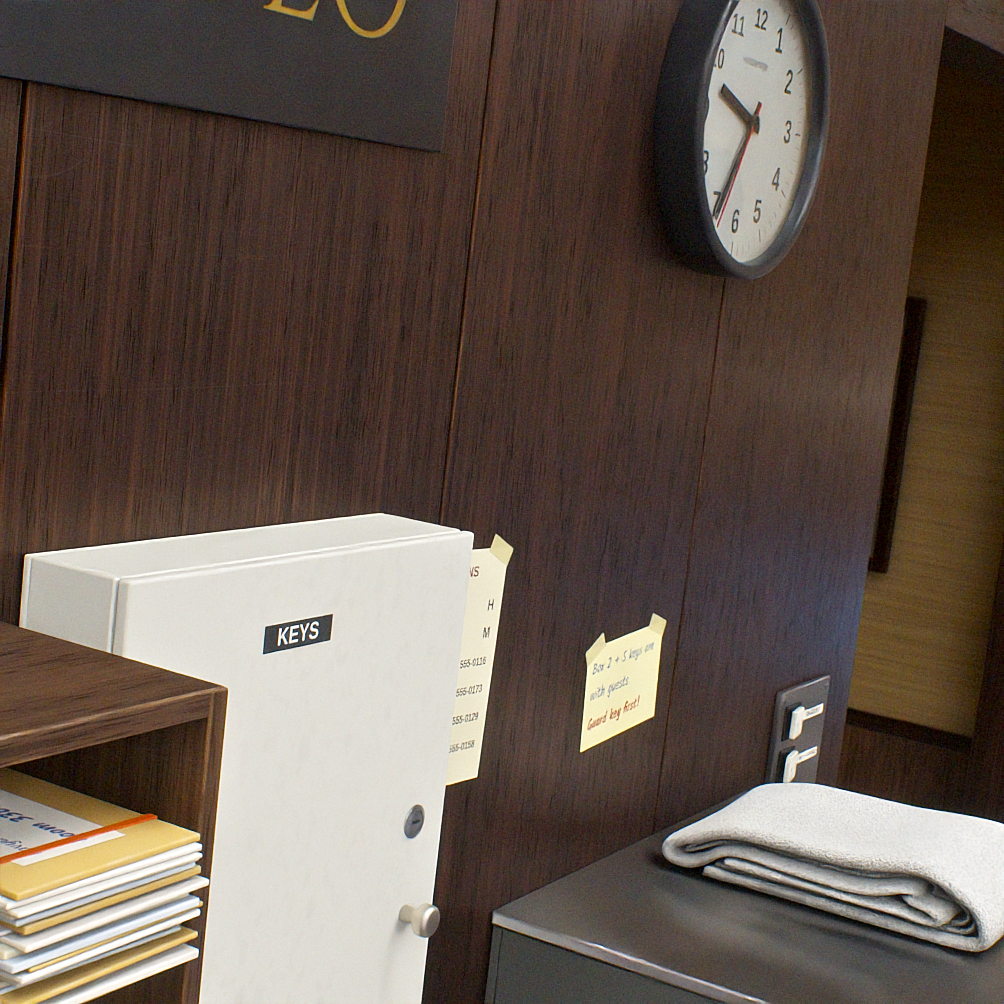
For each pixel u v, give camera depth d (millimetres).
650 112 1634
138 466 1146
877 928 1700
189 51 1109
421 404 1404
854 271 2118
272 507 1269
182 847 805
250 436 1235
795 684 2183
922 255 3651
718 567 1932
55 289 1060
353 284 1304
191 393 1177
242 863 1165
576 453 1626
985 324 3594
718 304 1822
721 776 2037
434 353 1407
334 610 1204
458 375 1441
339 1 1222
